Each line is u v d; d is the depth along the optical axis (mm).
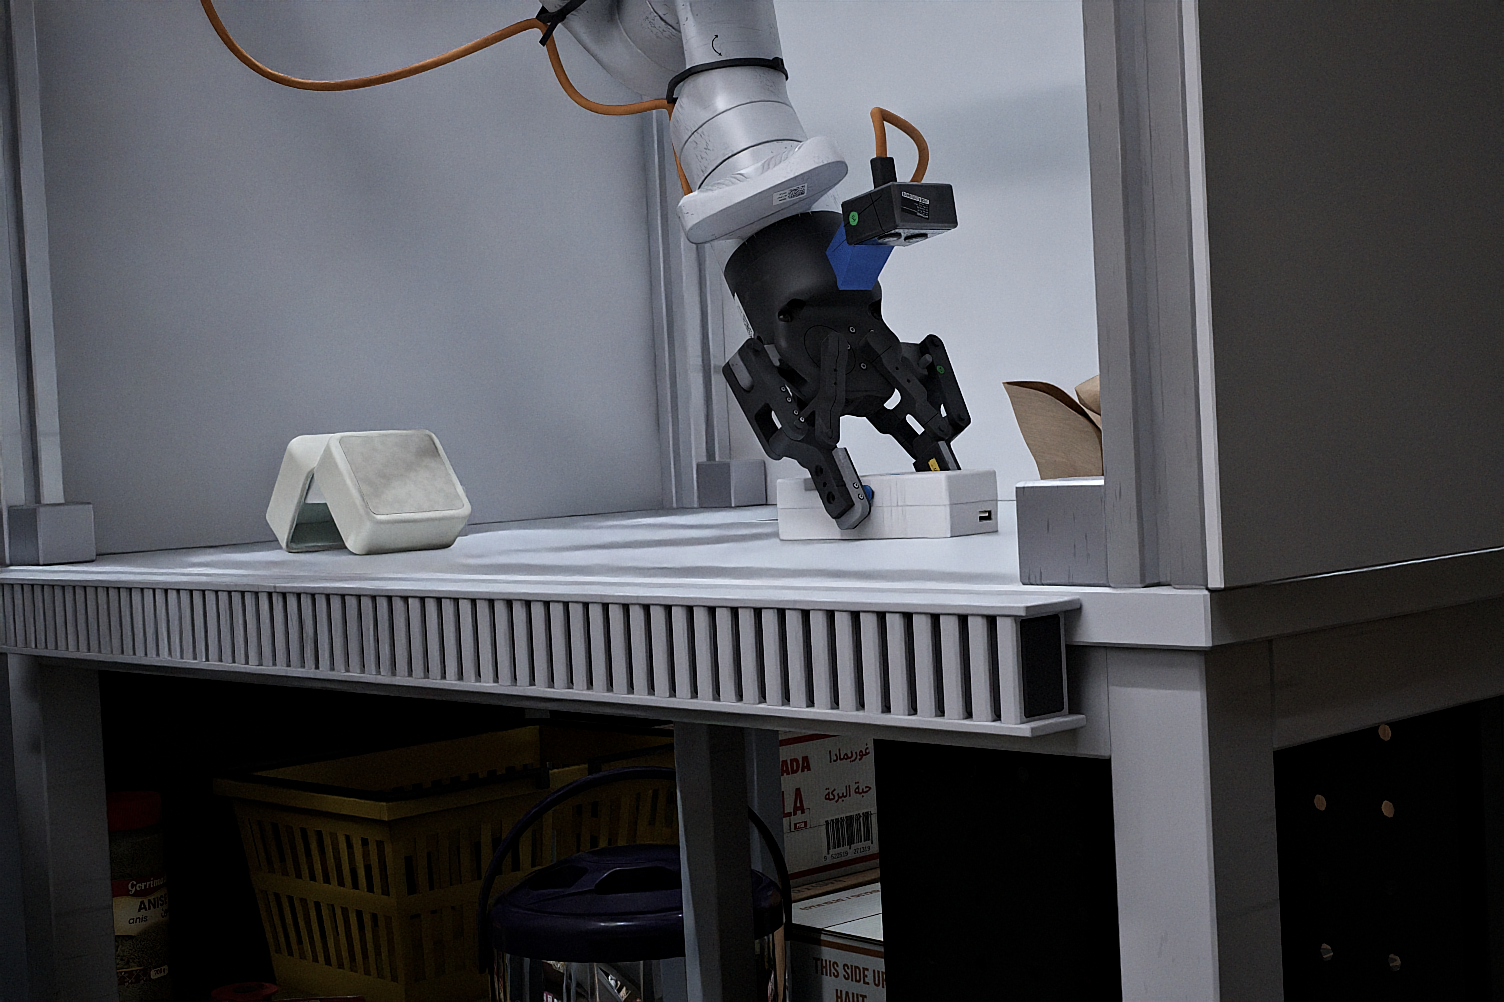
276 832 2553
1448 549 807
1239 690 742
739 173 1142
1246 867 743
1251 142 722
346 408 1547
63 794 1345
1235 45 717
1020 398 993
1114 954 1601
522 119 1657
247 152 1495
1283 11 736
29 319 1346
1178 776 737
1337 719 783
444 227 1606
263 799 2299
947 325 1576
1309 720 771
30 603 1248
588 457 1697
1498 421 834
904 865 1743
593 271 1702
